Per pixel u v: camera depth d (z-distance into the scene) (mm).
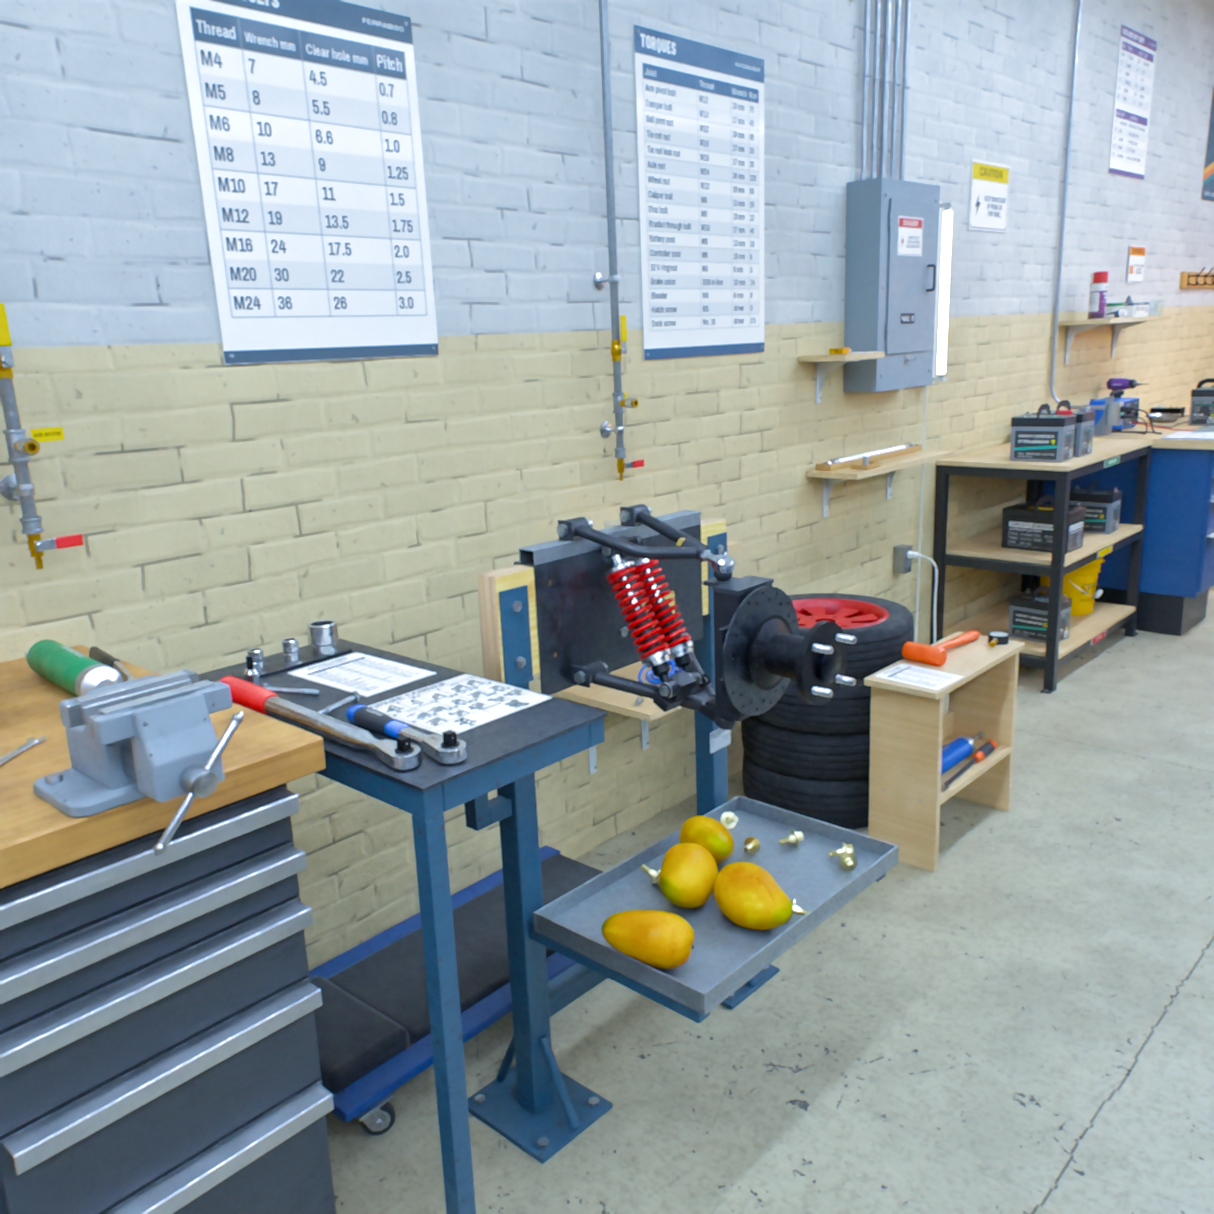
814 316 3423
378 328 2219
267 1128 1409
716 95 2912
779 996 2286
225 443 2011
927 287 3675
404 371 2286
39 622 1813
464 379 2408
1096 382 5369
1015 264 4477
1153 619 4764
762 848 2088
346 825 2336
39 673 1651
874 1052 2103
